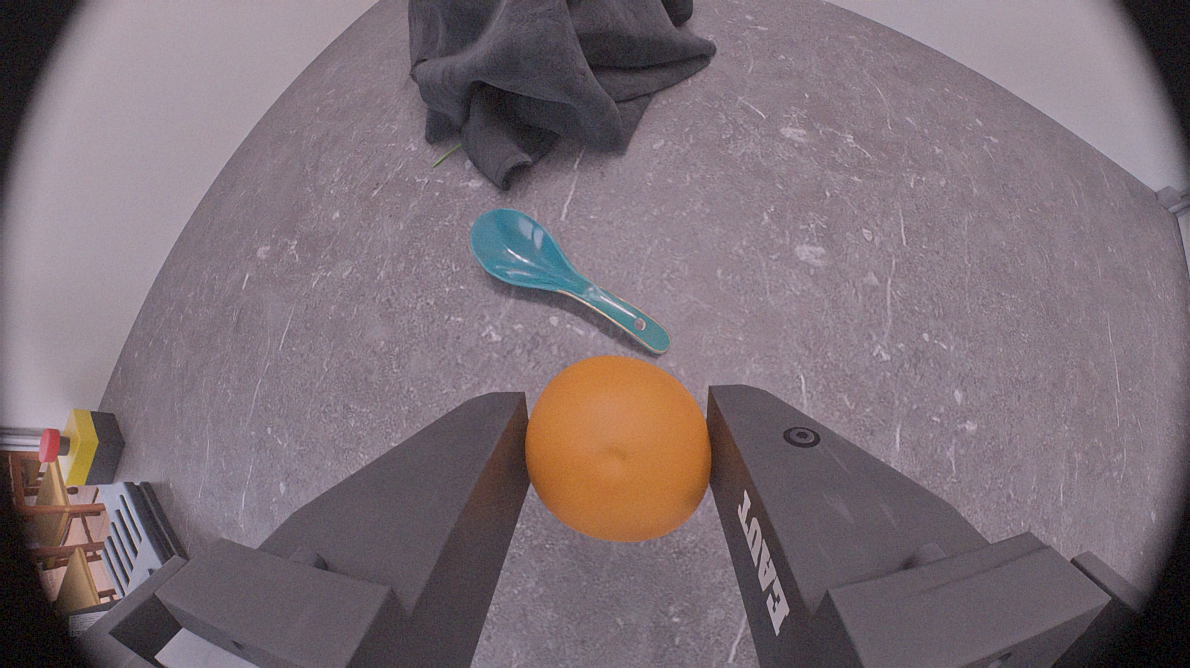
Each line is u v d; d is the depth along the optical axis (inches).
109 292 10.76
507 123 10.92
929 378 7.84
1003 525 6.34
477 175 11.04
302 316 10.50
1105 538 5.42
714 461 3.68
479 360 9.35
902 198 9.32
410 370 9.49
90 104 7.41
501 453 3.23
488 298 9.79
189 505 9.07
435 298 9.99
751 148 10.27
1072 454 6.38
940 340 8.05
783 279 9.06
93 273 9.81
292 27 13.69
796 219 9.48
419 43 9.99
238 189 13.34
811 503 2.12
